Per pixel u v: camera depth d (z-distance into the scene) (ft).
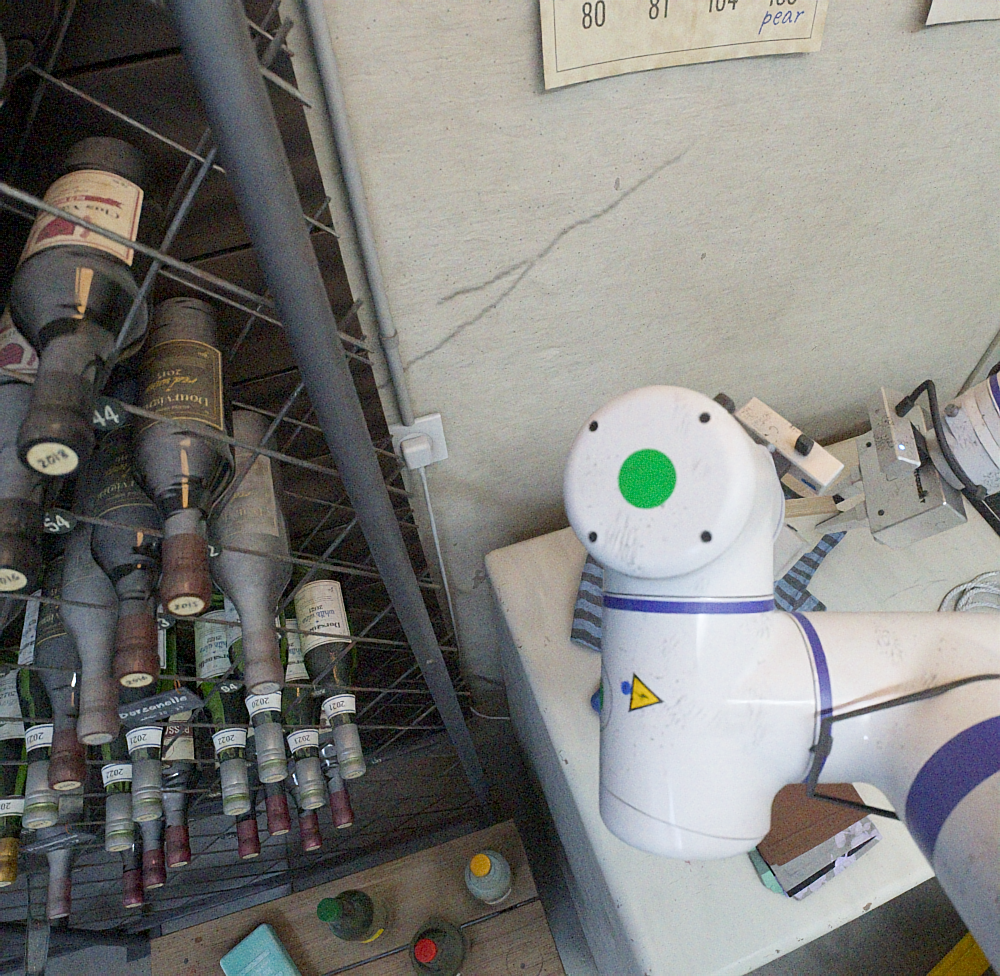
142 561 1.507
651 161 2.099
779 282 2.744
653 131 2.015
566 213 2.150
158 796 2.047
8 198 1.389
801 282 2.789
